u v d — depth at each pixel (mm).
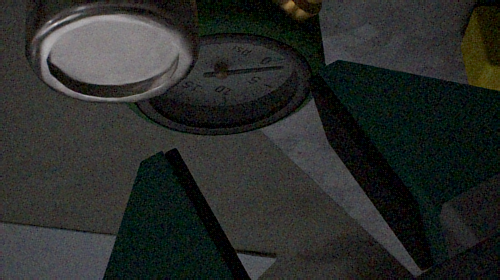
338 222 2469
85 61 216
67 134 2091
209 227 158
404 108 160
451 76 382
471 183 145
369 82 166
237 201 2355
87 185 2252
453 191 145
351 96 165
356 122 164
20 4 1768
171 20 206
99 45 212
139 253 155
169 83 221
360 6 346
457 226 137
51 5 204
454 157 149
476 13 348
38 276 2563
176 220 158
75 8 201
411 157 152
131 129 2094
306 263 2629
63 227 2391
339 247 2572
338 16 350
